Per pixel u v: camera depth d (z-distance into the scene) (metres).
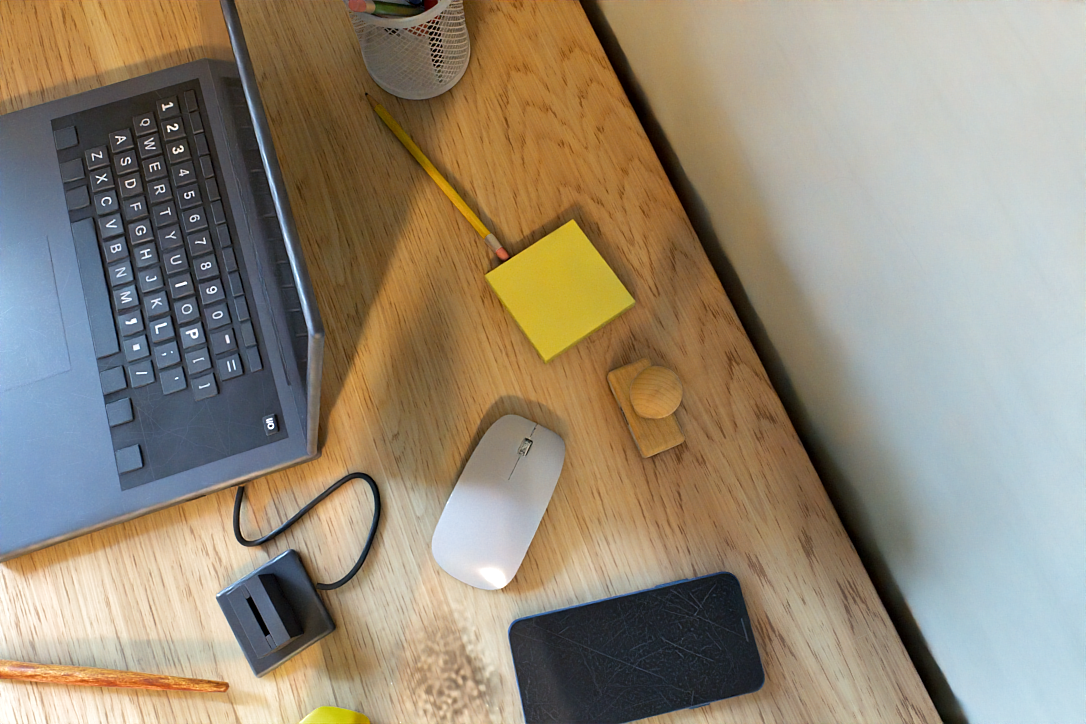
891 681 0.465
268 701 0.463
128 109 0.548
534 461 0.480
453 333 0.521
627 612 0.467
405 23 0.472
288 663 0.468
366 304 0.526
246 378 0.498
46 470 0.483
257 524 0.489
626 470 0.497
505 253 0.528
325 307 0.526
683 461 0.499
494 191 0.548
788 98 0.392
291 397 0.495
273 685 0.465
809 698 0.462
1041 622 0.358
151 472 0.482
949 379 0.352
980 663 0.430
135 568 0.482
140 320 0.506
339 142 0.558
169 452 0.486
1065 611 0.337
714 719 0.460
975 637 0.423
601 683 0.457
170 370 0.498
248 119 0.325
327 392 0.511
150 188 0.531
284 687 0.464
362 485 0.495
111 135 0.541
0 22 0.585
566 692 0.456
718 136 0.491
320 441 0.502
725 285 0.583
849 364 0.440
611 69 0.573
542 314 0.514
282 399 0.494
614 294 0.517
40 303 0.511
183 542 0.486
